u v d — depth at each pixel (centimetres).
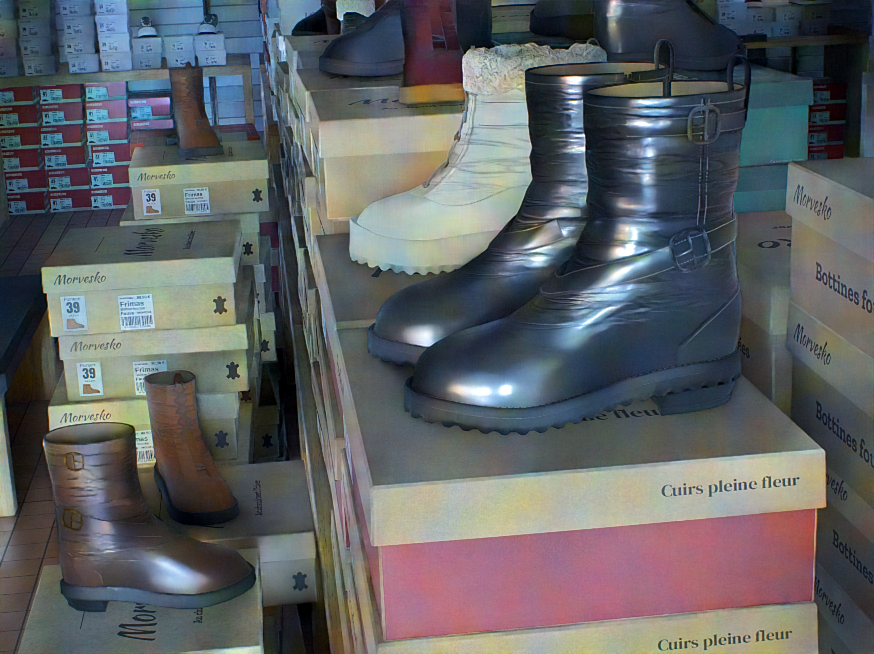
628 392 114.4
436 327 127.8
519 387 112.4
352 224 164.3
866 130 738.1
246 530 236.4
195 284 256.1
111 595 209.2
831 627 142.7
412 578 106.5
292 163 330.6
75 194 893.9
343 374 131.3
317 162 204.4
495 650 108.5
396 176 187.0
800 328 137.9
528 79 126.4
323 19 390.4
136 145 485.8
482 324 128.4
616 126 109.5
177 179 352.1
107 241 271.6
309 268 270.7
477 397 112.5
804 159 218.9
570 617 108.8
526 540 106.7
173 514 240.3
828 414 133.3
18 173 887.6
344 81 224.7
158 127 889.9
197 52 889.4
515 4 367.2
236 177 353.9
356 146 185.0
